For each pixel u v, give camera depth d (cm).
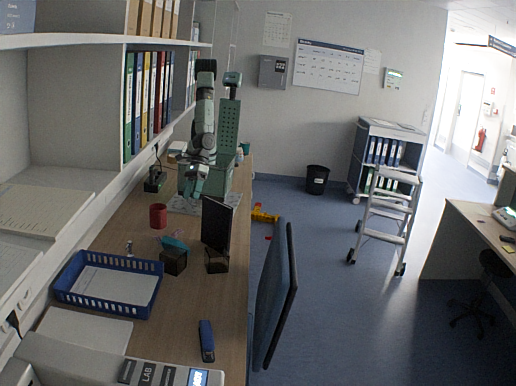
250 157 269.3
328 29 360.2
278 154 423.8
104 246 138.8
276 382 168.0
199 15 235.5
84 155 88.8
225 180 171.2
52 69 78.9
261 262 274.0
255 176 435.8
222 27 244.8
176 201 183.7
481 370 167.5
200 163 135.6
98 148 88.0
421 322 215.6
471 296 243.0
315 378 171.5
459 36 486.2
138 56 92.4
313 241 311.6
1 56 65.7
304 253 291.8
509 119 510.9
